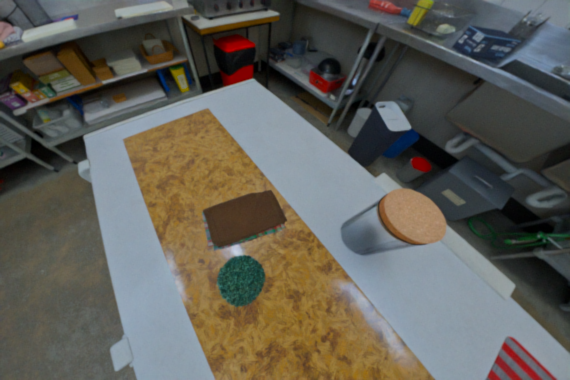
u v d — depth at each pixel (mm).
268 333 270
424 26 1023
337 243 346
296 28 2148
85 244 1187
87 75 1183
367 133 1368
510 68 930
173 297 292
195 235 346
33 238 1194
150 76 1723
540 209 1200
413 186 1516
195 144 472
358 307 291
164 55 1364
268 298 295
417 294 303
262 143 481
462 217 1256
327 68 1579
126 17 1010
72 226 1250
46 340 909
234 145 473
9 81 1035
